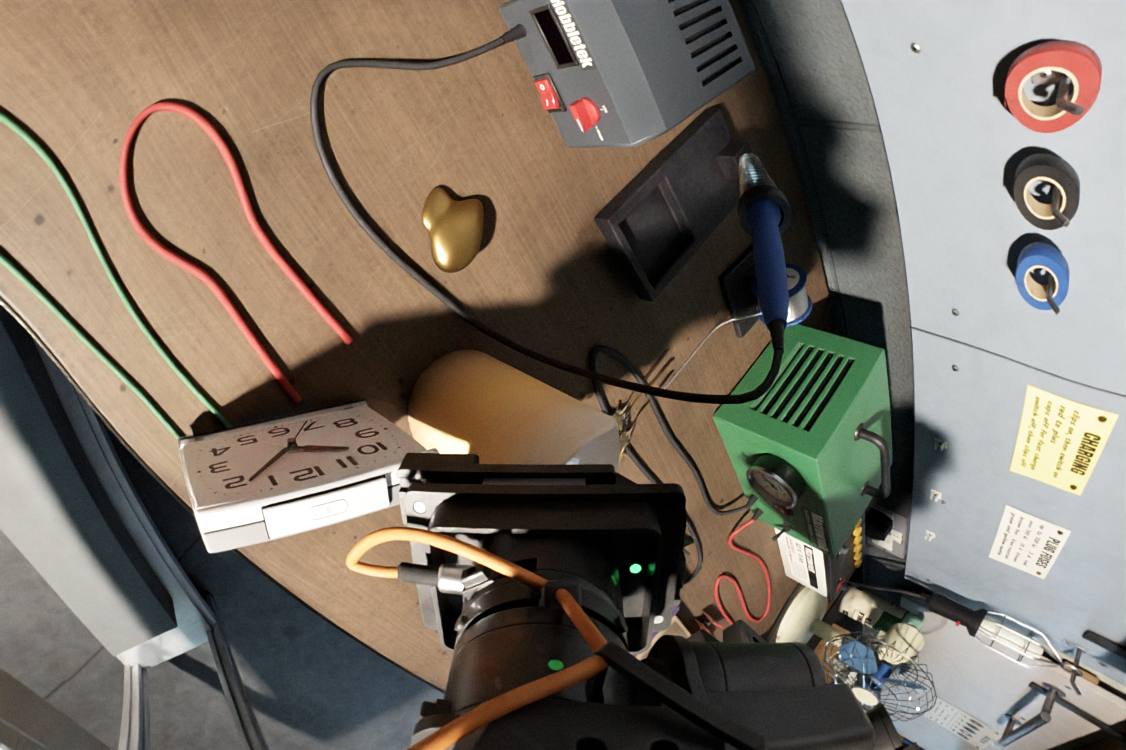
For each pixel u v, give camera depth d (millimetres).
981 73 306
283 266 302
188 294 276
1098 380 368
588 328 449
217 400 299
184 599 978
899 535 825
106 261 237
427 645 433
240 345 301
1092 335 351
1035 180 323
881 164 495
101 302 242
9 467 641
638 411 505
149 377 270
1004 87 297
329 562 366
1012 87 264
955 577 772
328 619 377
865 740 113
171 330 273
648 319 485
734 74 362
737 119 493
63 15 190
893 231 541
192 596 1000
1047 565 554
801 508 557
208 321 287
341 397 347
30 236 206
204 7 229
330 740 1455
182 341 279
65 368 234
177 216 261
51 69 193
